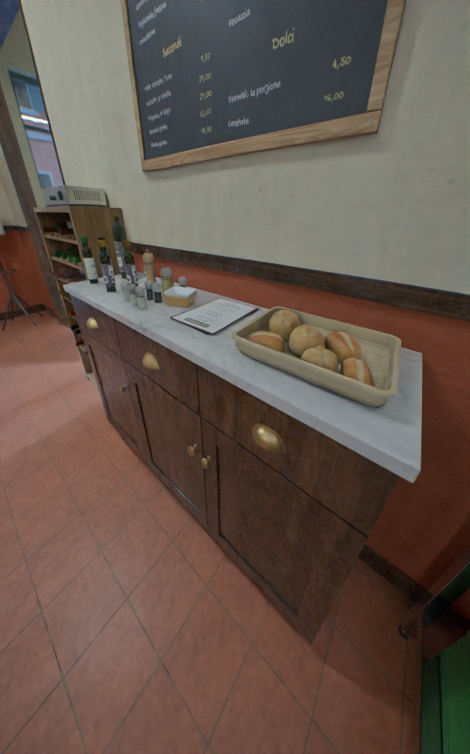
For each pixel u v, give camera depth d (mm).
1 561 1020
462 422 644
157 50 859
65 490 1297
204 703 733
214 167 883
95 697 735
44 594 936
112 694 741
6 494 1268
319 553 596
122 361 1036
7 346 2679
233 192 867
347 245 684
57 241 1688
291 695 749
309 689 759
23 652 807
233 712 720
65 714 706
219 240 984
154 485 1336
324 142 636
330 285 740
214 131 822
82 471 1397
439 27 451
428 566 857
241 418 607
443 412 666
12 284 3306
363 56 524
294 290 840
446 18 442
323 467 481
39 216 1570
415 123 516
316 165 667
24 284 3414
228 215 915
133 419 1216
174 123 920
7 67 2770
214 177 898
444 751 538
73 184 1675
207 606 922
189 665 796
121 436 1626
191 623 882
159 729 691
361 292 689
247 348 580
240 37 671
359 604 934
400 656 820
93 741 670
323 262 744
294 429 498
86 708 717
